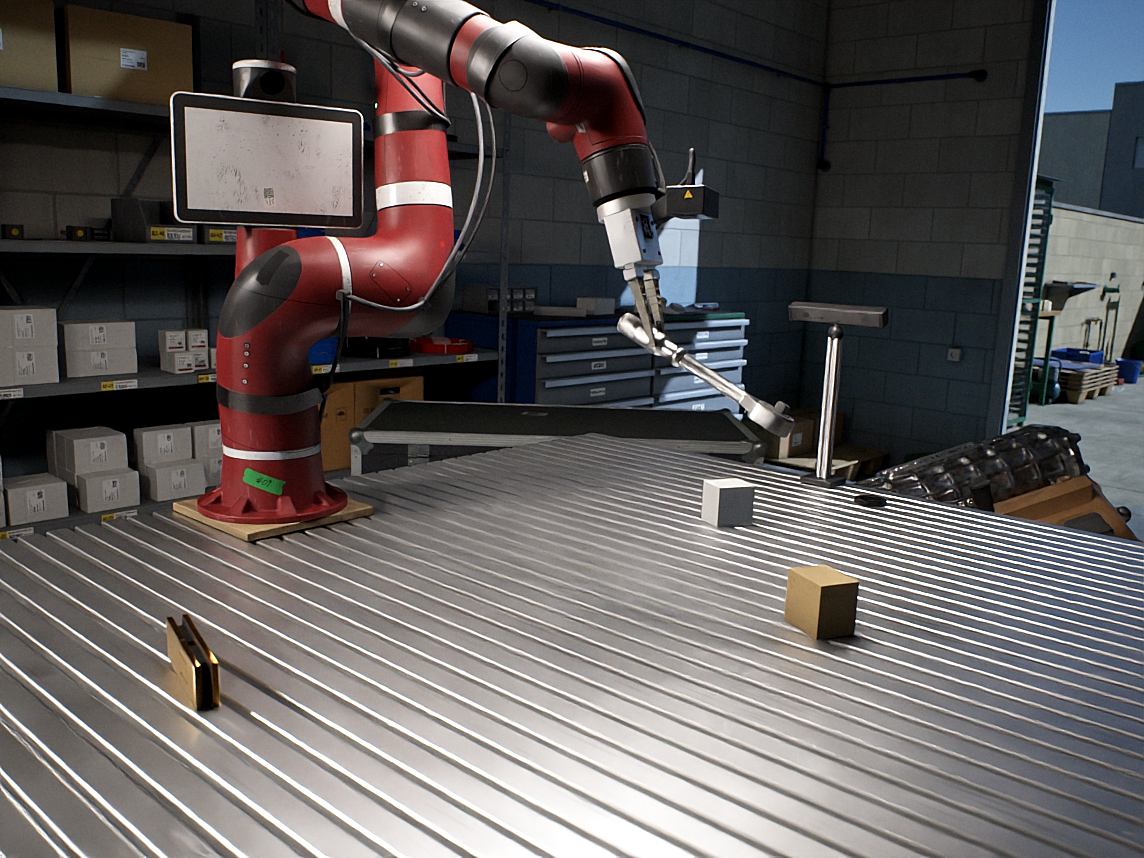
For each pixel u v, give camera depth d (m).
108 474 2.797
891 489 2.599
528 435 2.518
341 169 1.355
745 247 5.774
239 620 1.019
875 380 6.127
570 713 0.846
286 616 1.047
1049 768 0.785
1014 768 0.778
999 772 0.776
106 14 2.572
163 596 1.078
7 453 3.001
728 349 4.779
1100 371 9.488
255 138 1.281
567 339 3.927
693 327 4.488
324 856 0.636
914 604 1.143
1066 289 10.327
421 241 1.339
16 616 1.004
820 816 0.703
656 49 4.915
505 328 3.775
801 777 0.755
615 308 4.664
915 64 5.714
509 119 3.620
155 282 3.256
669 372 4.409
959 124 5.584
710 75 5.270
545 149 4.466
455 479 1.674
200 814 0.675
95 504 2.766
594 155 1.138
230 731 0.791
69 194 3.013
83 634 0.967
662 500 1.573
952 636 1.052
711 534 1.396
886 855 0.659
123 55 2.619
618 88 1.123
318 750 0.768
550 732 0.811
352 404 3.390
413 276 1.322
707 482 1.450
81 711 0.812
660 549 1.317
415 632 1.019
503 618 1.054
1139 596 1.197
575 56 1.068
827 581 1.029
